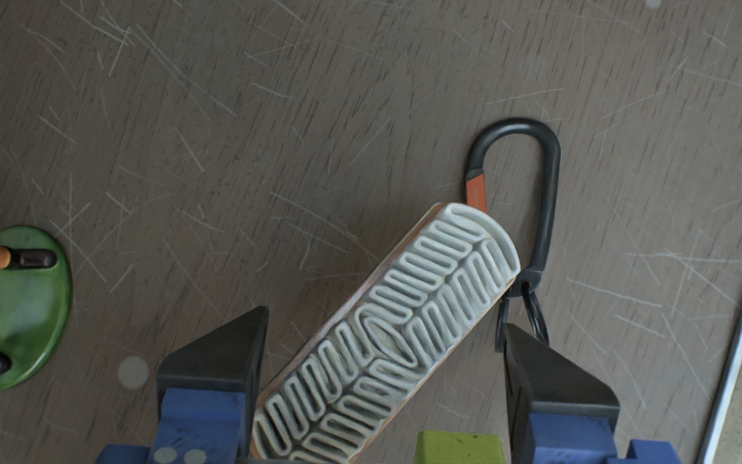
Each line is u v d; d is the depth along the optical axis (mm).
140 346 399
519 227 388
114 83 424
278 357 391
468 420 376
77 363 401
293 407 301
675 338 371
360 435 302
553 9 404
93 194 415
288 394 299
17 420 400
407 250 321
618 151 389
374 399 302
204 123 415
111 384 398
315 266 396
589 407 258
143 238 408
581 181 388
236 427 252
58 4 436
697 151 384
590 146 391
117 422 394
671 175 384
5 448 398
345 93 409
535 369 278
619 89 394
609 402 259
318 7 418
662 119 389
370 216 397
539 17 404
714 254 376
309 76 413
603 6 401
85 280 408
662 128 388
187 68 421
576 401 259
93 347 402
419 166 398
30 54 433
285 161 407
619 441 367
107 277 407
